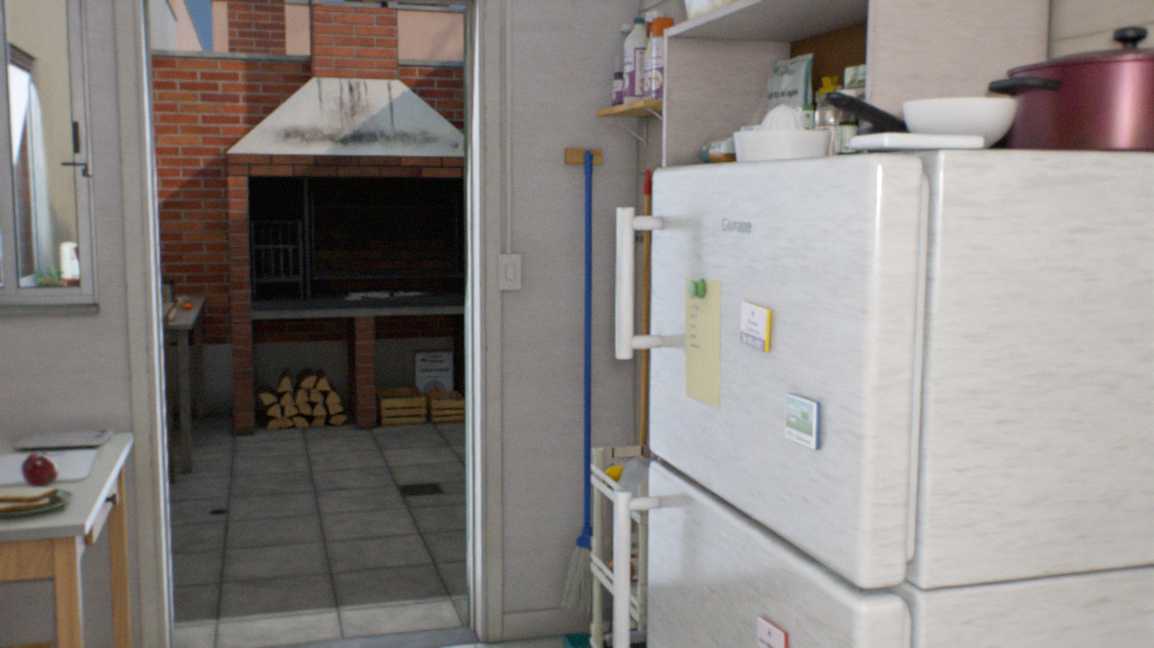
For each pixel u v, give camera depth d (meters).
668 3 3.187
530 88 3.370
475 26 3.339
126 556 3.083
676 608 1.417
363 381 6.699
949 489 0.991
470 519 3.595
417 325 7.480
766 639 1.147
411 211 7.321
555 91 3.393
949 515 0.994
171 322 5.609
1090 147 1.088
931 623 1.001
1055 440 1.017
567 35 3.384
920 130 1.055
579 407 3.530
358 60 6.750
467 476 3.661
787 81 2.319
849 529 0.991
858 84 2.064
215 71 6.942
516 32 3.339
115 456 2.828
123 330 3.121
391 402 6.811
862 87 2.050
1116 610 1.060
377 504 5.097
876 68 1.588
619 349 1.428
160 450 3.228
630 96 3.199
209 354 7.120
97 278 3.155
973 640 1.017
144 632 3.218
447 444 6.331
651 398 1.487
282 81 7.059
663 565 1.460
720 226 1.249
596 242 3.484
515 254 3.399
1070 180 0.990
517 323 3.442
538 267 3.441
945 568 0.999
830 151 1.870
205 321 7.091
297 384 6.951
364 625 3.664
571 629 3.600
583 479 3.562
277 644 3.506
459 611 3.794
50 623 3.153
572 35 3.388
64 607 2.281
